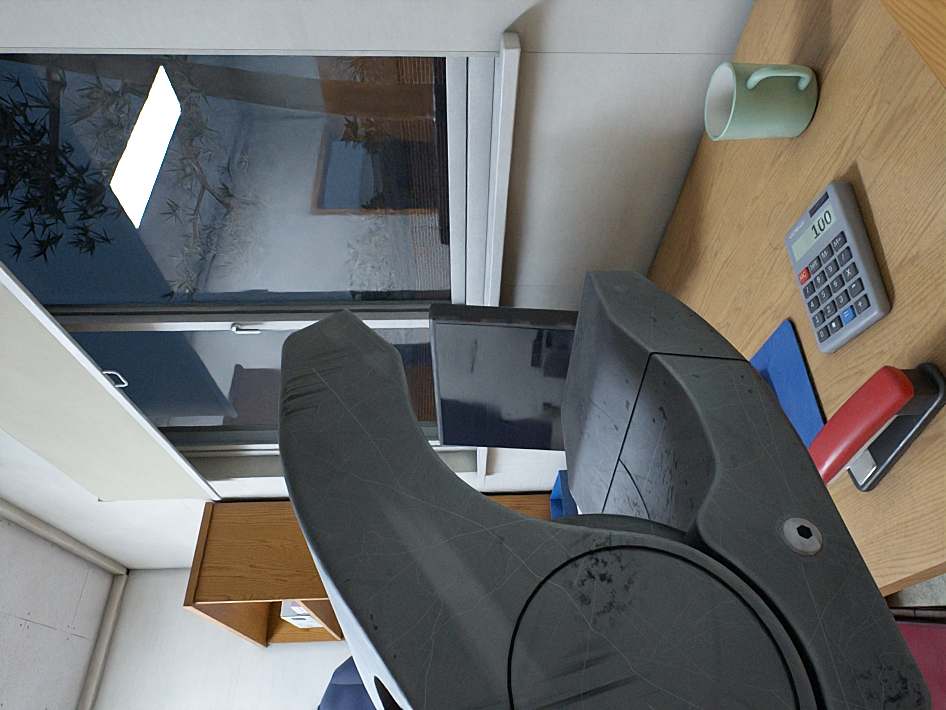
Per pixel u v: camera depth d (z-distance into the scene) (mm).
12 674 2233
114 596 2852
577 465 175
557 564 90
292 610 2362
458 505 96
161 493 1997
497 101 906
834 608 86
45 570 2420
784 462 103
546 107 918
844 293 583
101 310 1483
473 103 997
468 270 1341
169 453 1733
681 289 1048
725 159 871
